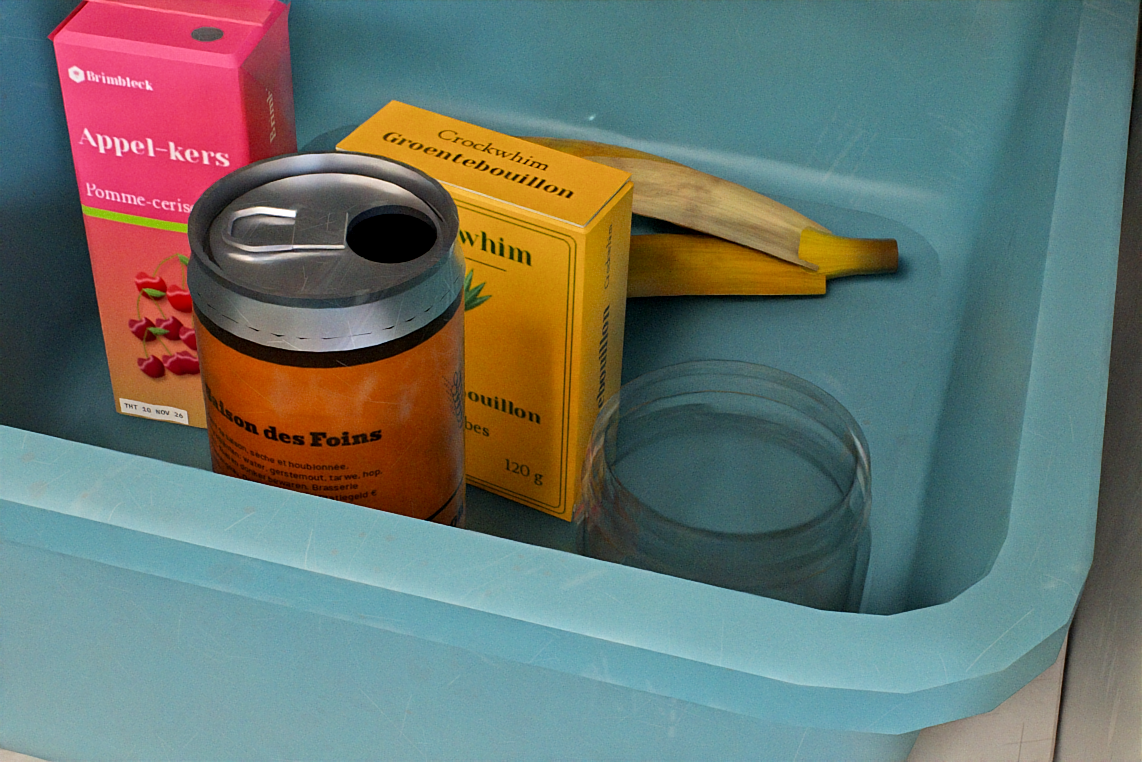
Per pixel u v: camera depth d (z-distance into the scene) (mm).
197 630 339
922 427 507
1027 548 302
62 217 485
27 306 473
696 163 611
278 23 431
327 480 342
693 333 539
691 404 512
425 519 360
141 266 452
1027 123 517
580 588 288
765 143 604
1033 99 522
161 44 413
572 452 452
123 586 335
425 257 333
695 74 597
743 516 476
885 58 578
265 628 332
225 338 327
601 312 435
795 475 491
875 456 499
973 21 564
